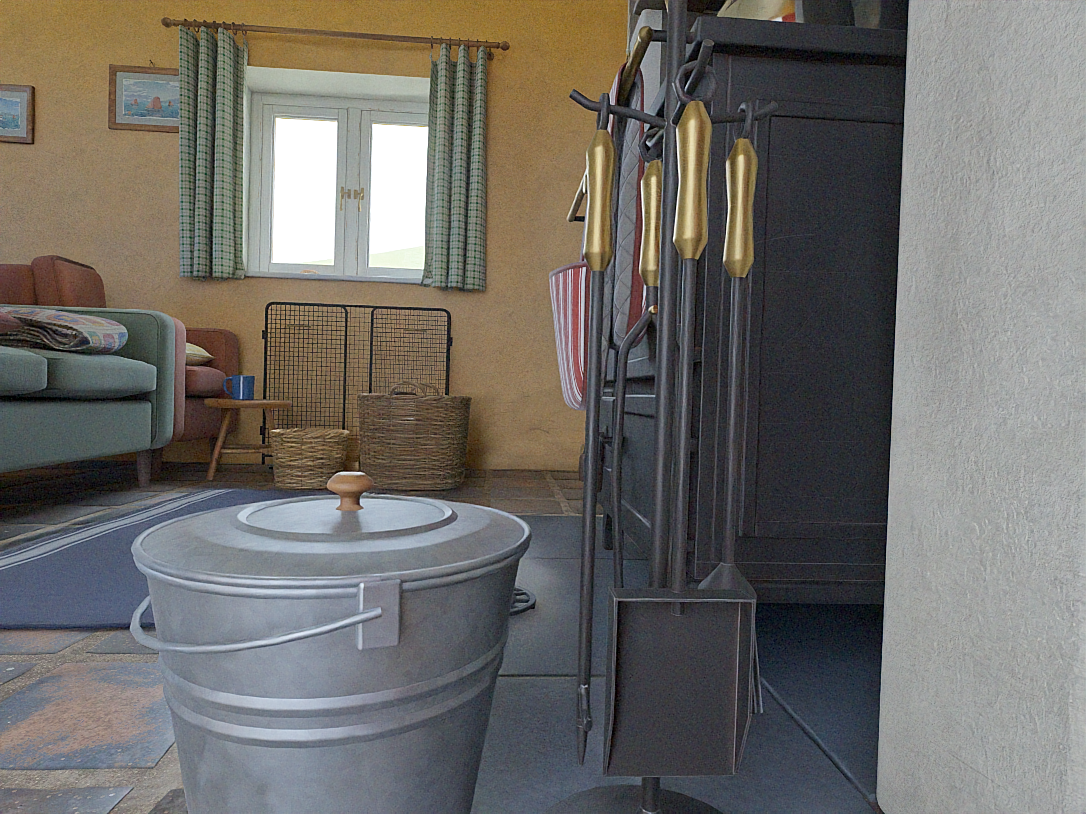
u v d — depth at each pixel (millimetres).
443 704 400
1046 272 398
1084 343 371
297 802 371
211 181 2813
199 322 2877
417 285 2942
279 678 357
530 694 743
